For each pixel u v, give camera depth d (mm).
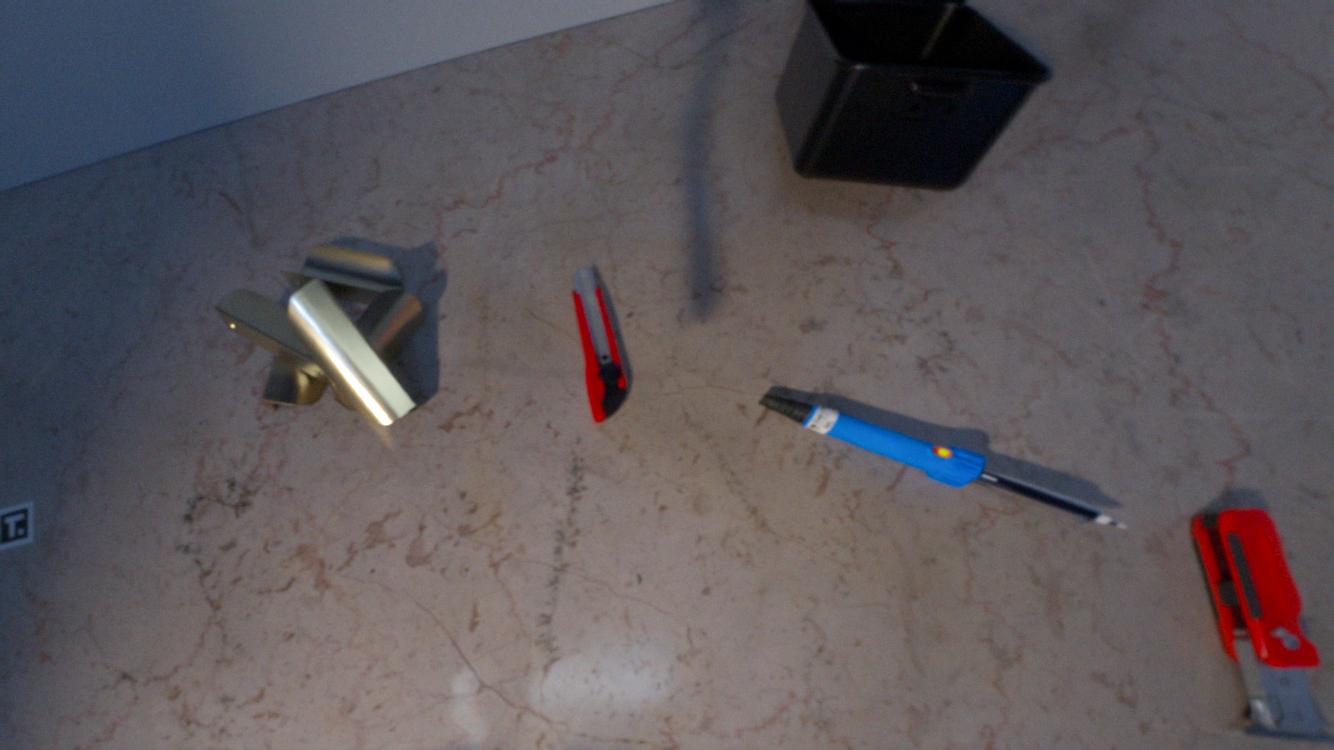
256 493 381
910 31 356
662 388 364
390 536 362
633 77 428
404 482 370
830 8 356
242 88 442
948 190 308
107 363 422
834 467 339
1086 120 375
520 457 364
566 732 322
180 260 437
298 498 376
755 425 351
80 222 461
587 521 349
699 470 349
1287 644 270
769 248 379
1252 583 278
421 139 438
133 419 407
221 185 451
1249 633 283
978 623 309
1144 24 388
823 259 373
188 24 389
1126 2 394
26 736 359
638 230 395
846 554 327
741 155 400
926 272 362
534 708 327
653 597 334
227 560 372
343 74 448
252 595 364
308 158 447
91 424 411
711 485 346
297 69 436
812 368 356
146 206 456
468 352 387
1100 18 394
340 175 438
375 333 359
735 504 341
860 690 309
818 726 307
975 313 352
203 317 421
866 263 369
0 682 370
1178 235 348
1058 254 355
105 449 404
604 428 362
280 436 389
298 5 393
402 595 352
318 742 337
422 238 414
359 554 362
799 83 338
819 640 317
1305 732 267
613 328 378
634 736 317
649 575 337
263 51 418
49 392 422
